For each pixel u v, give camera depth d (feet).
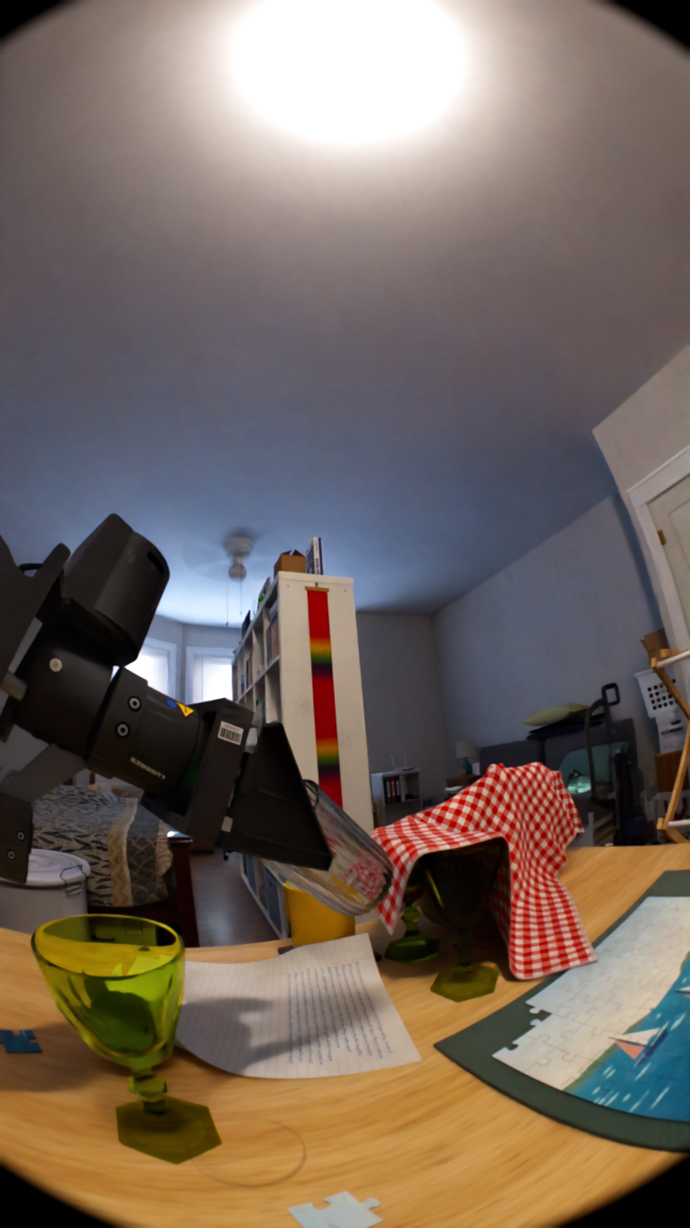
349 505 9.816
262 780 0.695
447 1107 0.344
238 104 1.956
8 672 0.424
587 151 2.085
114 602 0.633
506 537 11.835
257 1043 0.631
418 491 9.445
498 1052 0.480
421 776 15.360
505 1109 0.288
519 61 1.123
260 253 3.984
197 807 0.555
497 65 1.283
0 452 6.067
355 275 4.436
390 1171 0.175
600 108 1.344
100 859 4.342
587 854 1.733
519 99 1.688
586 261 3.759
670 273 3.382
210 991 0.888
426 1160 0.193
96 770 0.565
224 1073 0.484
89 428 6.282
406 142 2.573
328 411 6.916
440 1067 0.491
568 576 11.200
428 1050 0.569
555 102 1.551
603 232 3.205
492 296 4.666
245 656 9.092
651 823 7.040
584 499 9.894
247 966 1.089
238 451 7.654
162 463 7.621
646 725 8.105
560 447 7.912
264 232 3.699
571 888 1.371
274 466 8.216
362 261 4.229
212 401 6.355
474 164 2.750
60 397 5.416
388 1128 0.306
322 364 5.912
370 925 1.478
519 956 0.935
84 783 11.112
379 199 3.354
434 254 4.098
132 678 0.635
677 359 4.910
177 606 14.819
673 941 0.596
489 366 5.971
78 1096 0.236
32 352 4.379
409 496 9.621
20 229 2.458
